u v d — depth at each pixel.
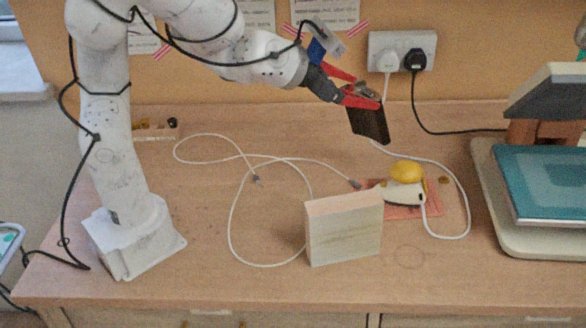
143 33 1.077
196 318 0.864
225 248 0.874
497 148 0.895
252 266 0.838
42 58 1.136
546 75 0.674
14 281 1.732
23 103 1.223
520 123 0.947
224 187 1.009
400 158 1.054
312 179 1.014
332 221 0.765
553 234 0.819
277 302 0.780
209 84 1.155
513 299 0.756
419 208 0.921
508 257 0.822
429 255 0.835
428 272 0.807
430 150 1.070
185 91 1.171
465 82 1.111
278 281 0.809
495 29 1.026
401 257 0.835
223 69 0.748
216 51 0.693
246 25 1.050
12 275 1.709
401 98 1.148
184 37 0.668
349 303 0.770
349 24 1.035
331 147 1.099
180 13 0.621
